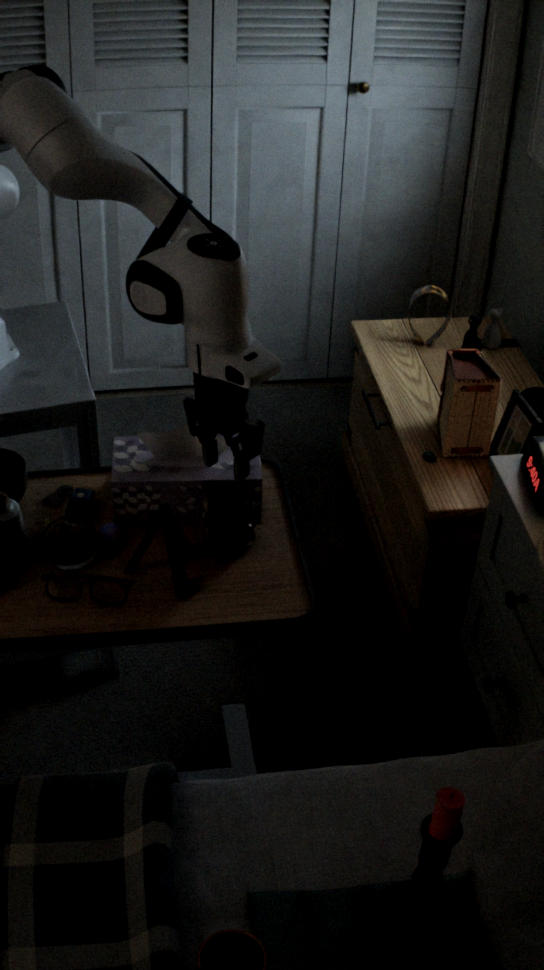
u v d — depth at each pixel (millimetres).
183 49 2612
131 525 1629
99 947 1228
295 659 2415
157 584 1529
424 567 2255
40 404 1857
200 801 1429
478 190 2947
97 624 1460
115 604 1487
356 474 2815
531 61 2637
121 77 2622
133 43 2576
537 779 1409
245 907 1303
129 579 1494
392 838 1392
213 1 2537
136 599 1503
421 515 2253
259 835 1393
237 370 1358
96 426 1912
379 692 2344
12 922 1245
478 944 1258
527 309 2862
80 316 3058
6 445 3017
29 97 1357
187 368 3233
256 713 2285
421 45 2685
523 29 2658
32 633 1440
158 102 2683
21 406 1850
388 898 1243
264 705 2303
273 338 3212
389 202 2976
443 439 2282
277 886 1330
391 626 2509
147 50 2598
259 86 2697
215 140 2777
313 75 2698
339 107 2767
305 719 2276
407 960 1218
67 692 2305
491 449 2274
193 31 2572
